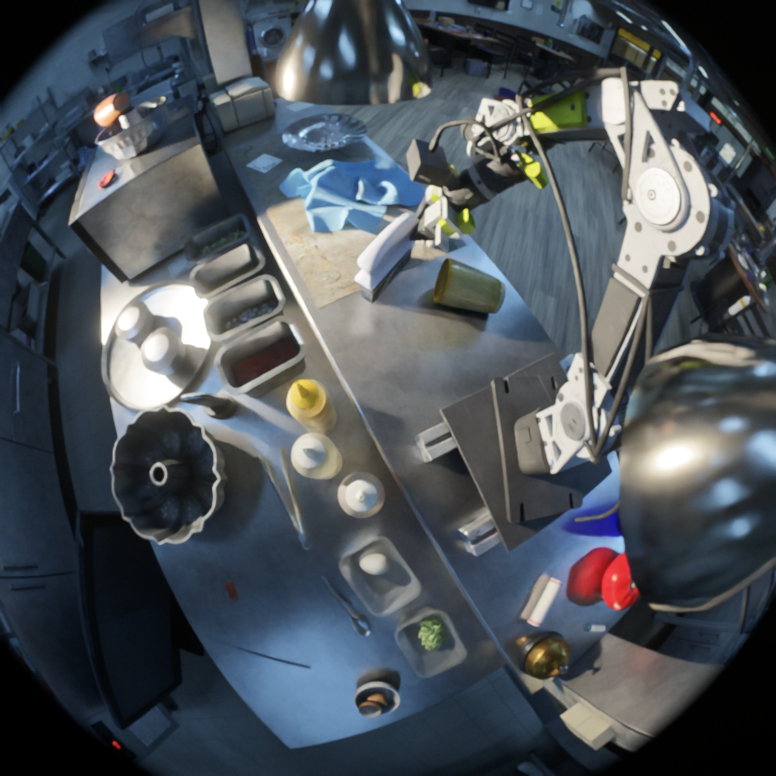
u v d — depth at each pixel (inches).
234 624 18.27
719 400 2.75
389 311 21.28
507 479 15.49
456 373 19.88
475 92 115.66
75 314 64.78
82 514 24.45
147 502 20.37
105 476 51.04
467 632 18.73
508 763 27.09
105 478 50.89
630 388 10.09
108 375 24.66
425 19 104.57
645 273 6.84
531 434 14.59
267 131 29.94
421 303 21.60
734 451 2.24
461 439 16.60
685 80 42.87
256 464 23.04
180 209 25.60
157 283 27.64
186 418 21.62
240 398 24.83
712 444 2.64
